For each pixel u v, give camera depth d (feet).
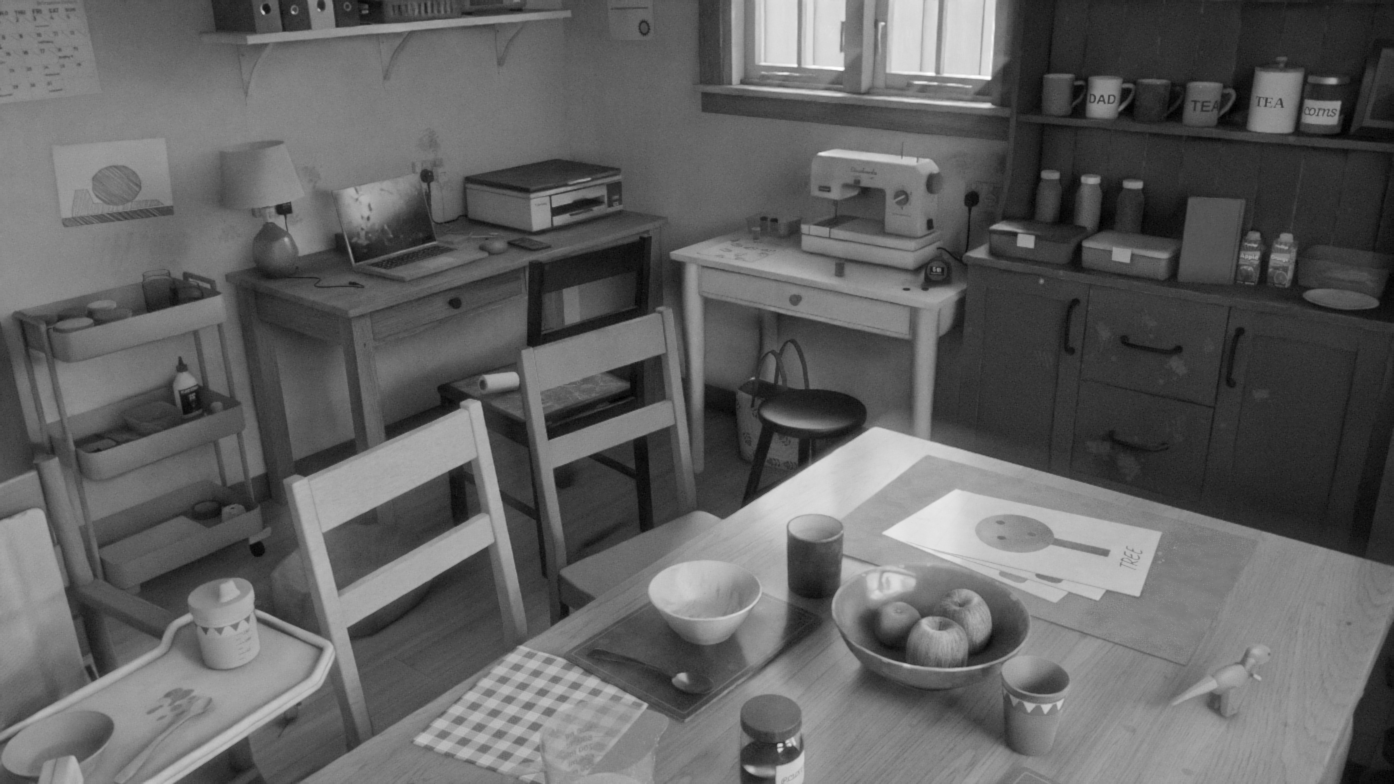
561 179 12.434
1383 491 9.550
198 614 4.670
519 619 6.753
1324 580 5.447
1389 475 9.485
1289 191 9.249
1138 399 9.276
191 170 10.555
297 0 10.223
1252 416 8.777
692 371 11.899
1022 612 4.811
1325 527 8.656
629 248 9.852
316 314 10.409
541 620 9.713
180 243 10.622
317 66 11.326
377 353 12.639
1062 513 6.075
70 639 5.480
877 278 10.483
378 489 5.900
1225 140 9.436
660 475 12.301
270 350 11.260
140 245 10.335
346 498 5.742
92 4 9.588
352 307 9.911
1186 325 8.861
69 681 5.508
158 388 10.756
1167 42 9.493
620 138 13.698
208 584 4.832
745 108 12.375
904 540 5.848
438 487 12.118
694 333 11.715
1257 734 4.414
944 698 4.653
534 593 10.117
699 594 5.232
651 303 13.129
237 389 11.399
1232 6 9.114
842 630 4.680
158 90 10.165
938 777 4.218
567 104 14.071
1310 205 9.184
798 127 12.087
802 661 4.907
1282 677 4.747
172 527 10.709
